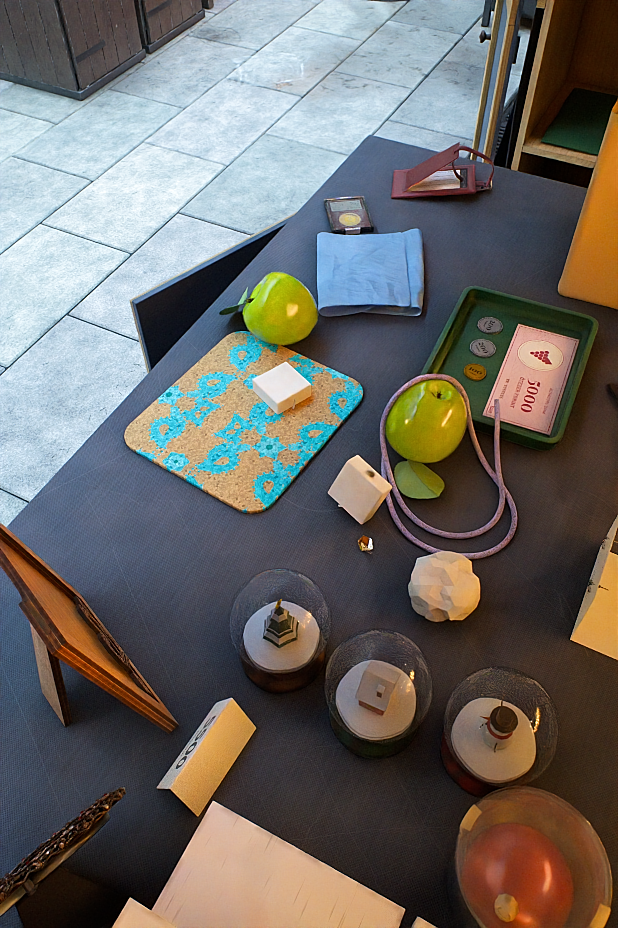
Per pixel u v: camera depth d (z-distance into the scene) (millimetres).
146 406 797
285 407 781
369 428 775
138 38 3277
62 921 469
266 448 754
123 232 2533
